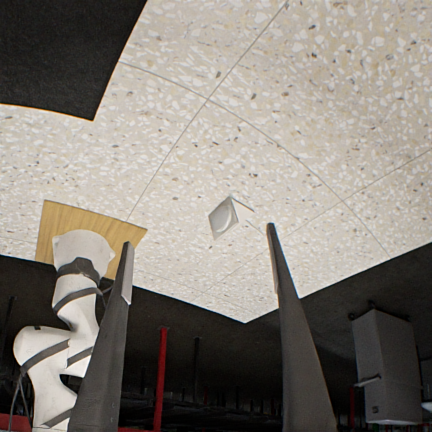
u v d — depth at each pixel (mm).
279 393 6085
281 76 199
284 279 116
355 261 583
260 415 3602
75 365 639
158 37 177
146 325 3211
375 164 282
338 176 352
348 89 172
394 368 1754
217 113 303
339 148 289
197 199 523
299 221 515
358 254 552
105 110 322
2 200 545
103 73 245
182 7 127
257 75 210
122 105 311
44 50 194
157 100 295
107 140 390
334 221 476
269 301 914
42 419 595
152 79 255
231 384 5730
